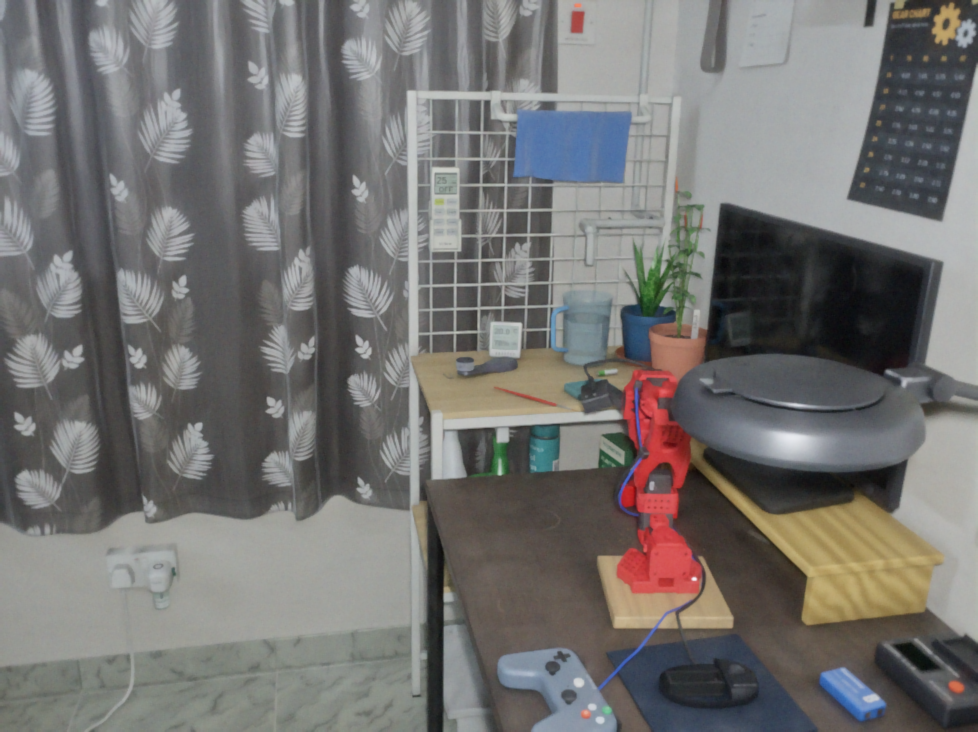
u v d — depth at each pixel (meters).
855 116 1.276
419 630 1.990
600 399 1.261
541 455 1.824
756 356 0.648
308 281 1.763
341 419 1.954
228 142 1.658
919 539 1.123
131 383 1.781
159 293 1.756
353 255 1.797
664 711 0.922
